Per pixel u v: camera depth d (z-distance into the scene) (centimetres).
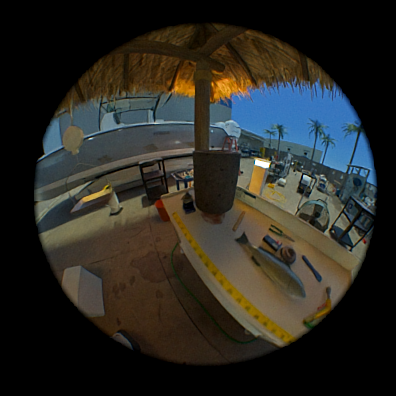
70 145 21.9
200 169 52.1
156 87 78.7
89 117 426.9
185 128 253.7
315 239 30.5
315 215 93.3
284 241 40.3
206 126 85.0
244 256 37.1
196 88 62.7
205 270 32.4
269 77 47.6
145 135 199.6
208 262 35.6
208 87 62.7
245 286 24.9
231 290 24.3
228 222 57.4
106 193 69.1
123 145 175.8
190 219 59.6
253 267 31.6
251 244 40.2
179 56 31.7
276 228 48.6
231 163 47.9
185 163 356.4
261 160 149.3
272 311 13.1
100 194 64.8
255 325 10.4
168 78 73.3
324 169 629.8
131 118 839.6
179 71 62.8
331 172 491.5
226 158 45.6
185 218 60.2
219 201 58.6
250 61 38.4
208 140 95.1
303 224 37.9
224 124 409.6
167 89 91.0
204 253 39.6
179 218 60.0
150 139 213.7
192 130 269.7
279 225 51.5
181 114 1221.8
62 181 77.4
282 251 33.7
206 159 47.1
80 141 27.9
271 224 51.8
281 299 16.0
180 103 1108.9
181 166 347.5
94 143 119.3
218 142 352.6
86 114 370.7
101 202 50.7
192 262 87.0
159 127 209.9
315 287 12.4
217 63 47.0
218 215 63.1
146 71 48.1
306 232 36.1
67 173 85.7
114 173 217.3
